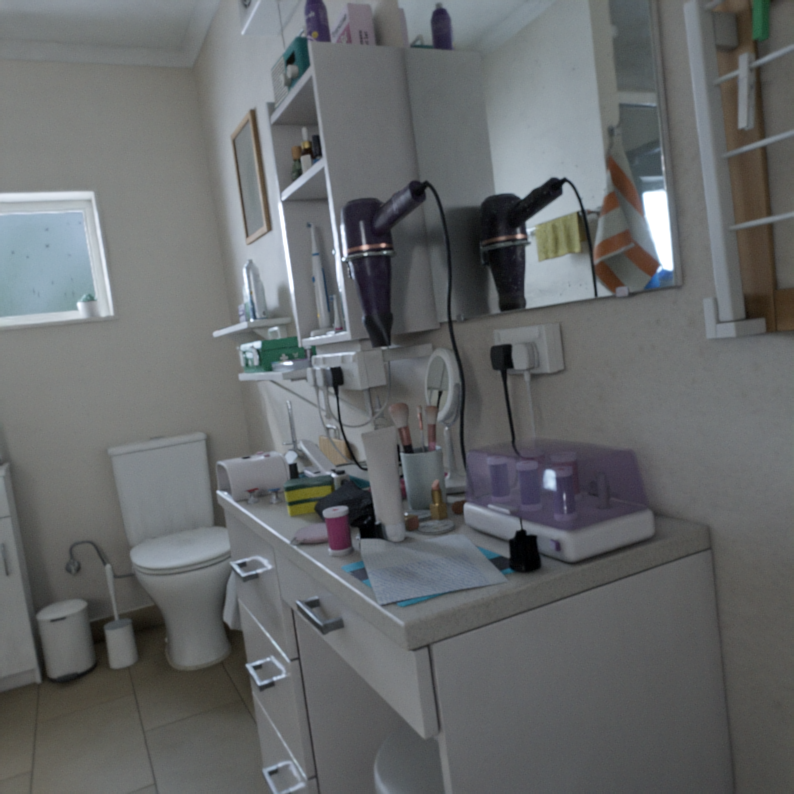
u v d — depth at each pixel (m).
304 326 1.639
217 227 3.087
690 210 0.851
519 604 0.771
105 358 2.910
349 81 1.340
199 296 3.068
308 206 1.636
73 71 2.835
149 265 2.976
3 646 2.528
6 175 2.743
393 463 1.005
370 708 1.294
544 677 0.788
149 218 2.972
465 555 0.894
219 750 1.991
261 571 1.322
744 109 0.695
